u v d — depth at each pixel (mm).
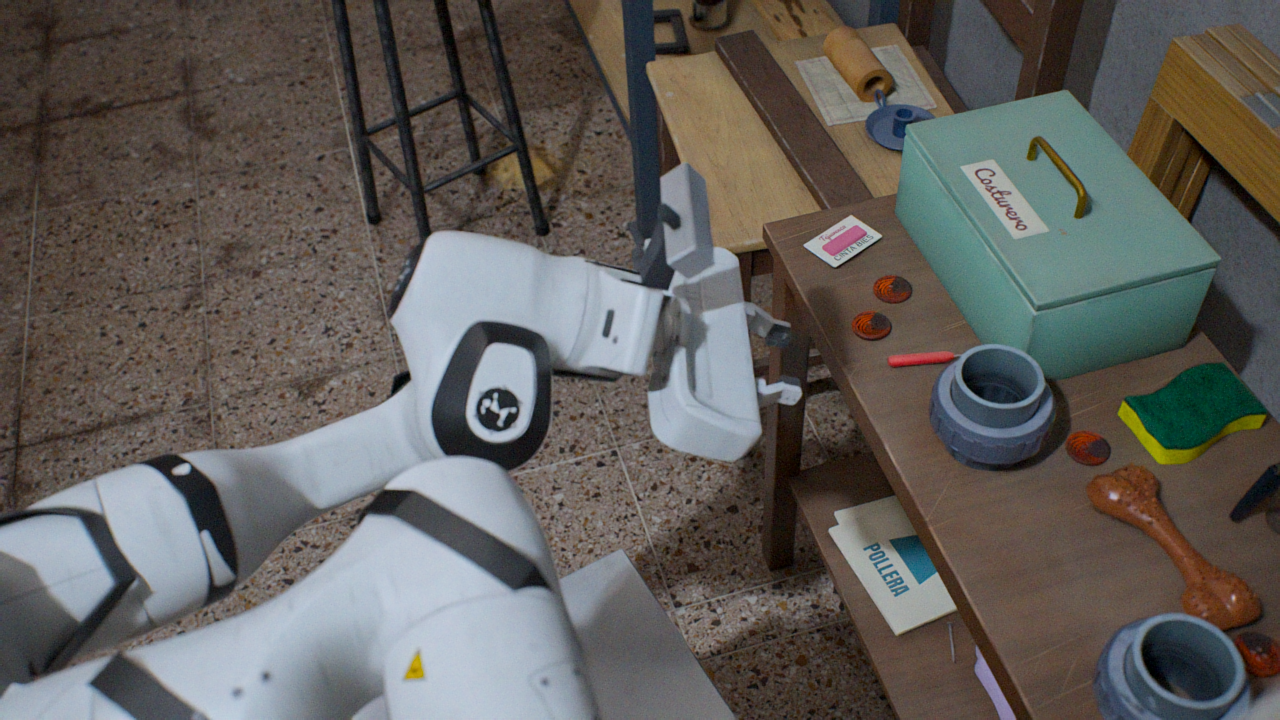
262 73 2633
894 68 1786
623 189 2324
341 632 675
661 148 1904
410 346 892
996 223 1126
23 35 2772
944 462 1089
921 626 1432
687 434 919
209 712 634
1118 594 992
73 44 2738
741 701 1608
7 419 1991
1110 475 1036
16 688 706
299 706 656
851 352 1183
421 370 886
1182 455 1067
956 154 1196
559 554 1774
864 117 1709
